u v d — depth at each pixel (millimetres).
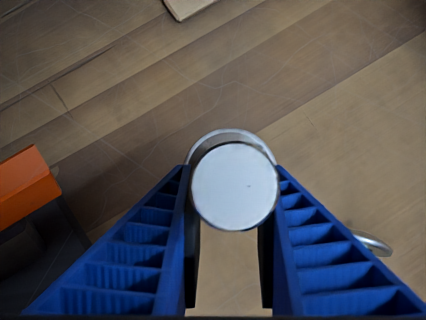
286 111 319
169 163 312
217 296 297
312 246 138
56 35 328
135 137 315
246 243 303
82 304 121
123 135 316
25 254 273
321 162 313
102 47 327
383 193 310
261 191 117
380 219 306
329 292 119
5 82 322
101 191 309
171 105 319
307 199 165
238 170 117
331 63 325
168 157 313
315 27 330
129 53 326
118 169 311
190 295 165
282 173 184
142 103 320
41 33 328
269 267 163
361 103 320
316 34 329
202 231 304
